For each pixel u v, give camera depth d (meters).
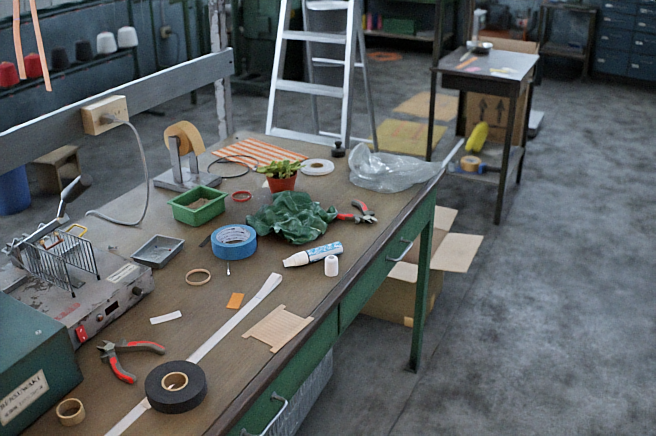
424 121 4.469
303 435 1.831
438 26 2.727
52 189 3.398
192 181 1.619
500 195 2.952
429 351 2.184
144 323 1.102
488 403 1.940
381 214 1.487
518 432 1.819
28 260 1.188
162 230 1.421
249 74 5.335
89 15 4.751
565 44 6.005
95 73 4.981
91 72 4.937
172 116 4.636
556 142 4.097
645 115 4.705
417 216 1.627
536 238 2.911
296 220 1.386
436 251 2.266
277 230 1.355
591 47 5.872
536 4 6.013
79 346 1.026
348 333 2.283
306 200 1.511
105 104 1.425
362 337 2.261
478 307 2.419
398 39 6.946
